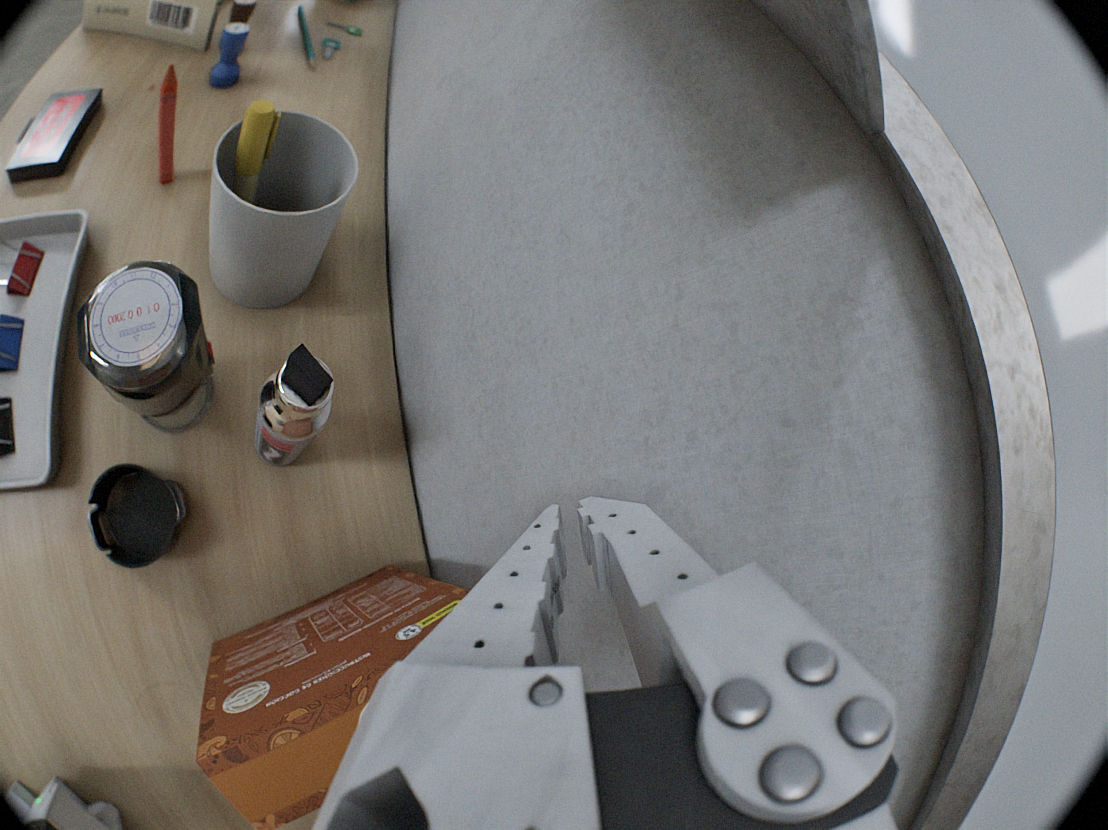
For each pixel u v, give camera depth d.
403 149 0.274
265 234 0.142
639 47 0.111
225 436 0.178
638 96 0.116
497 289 0.185
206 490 0.164
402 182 0.272
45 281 0.088
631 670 0.138
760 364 0.100
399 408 0.264
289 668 0.111
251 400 0.193
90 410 0.116
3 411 0.063
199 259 0.175
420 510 0.265
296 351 0.096
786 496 0.096
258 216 0.129
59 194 0.086
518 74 0.164
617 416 0.139
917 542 0.067
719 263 0.106
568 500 0.159
